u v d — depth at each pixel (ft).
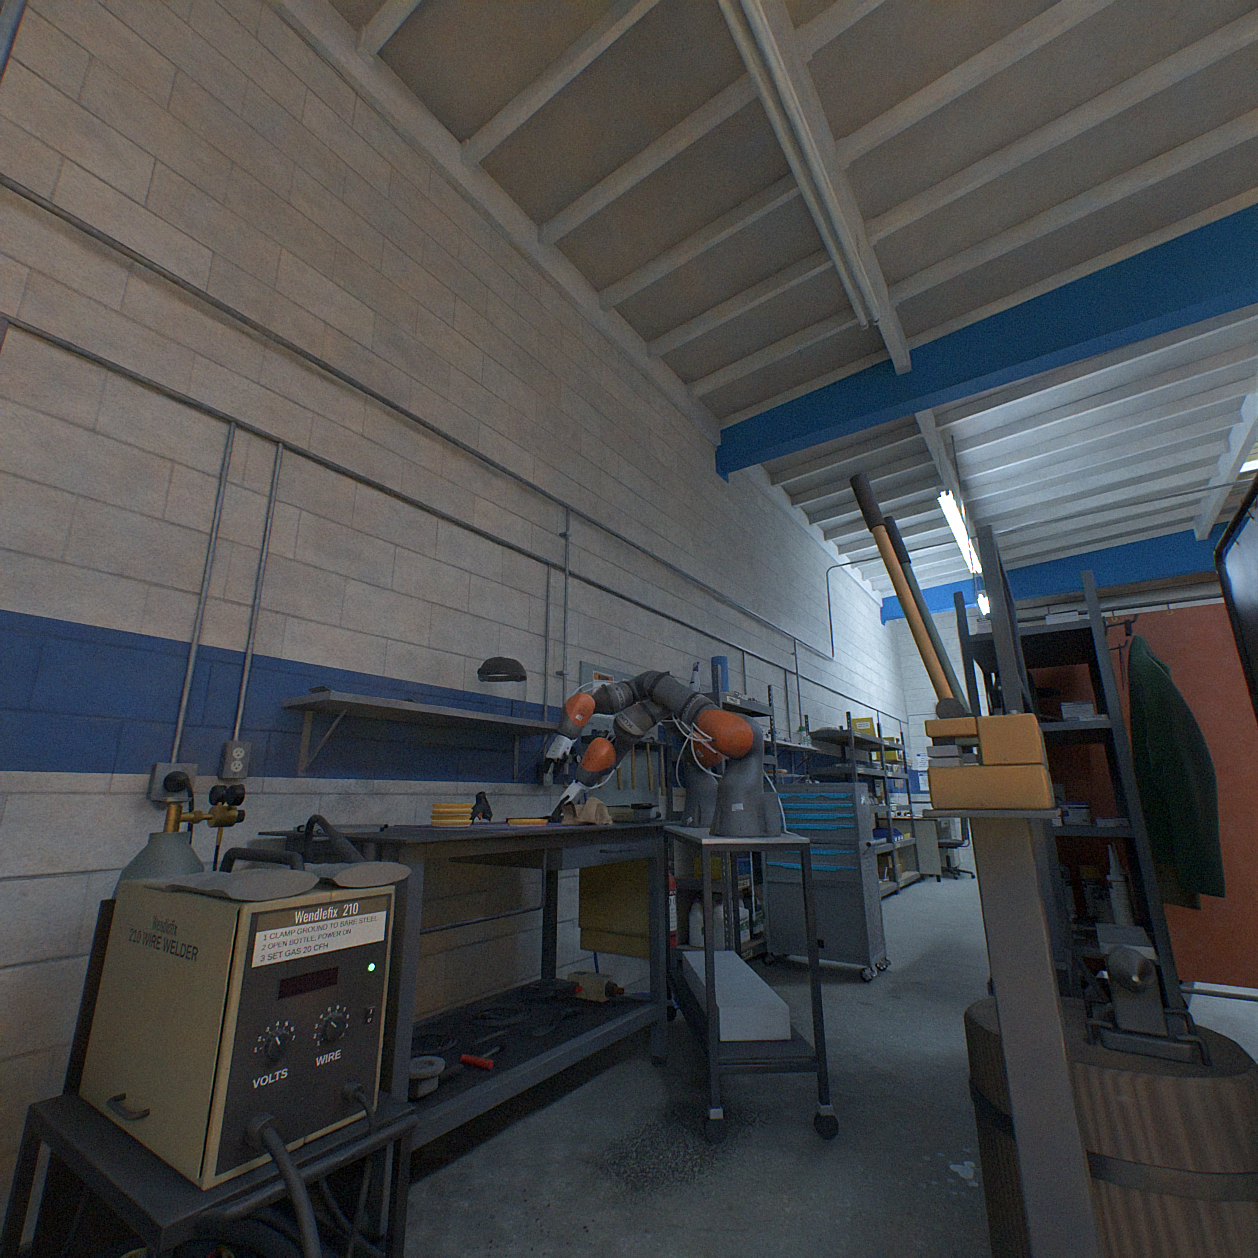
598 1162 5.818
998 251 12.916
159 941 3.661
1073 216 12.233
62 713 5.445
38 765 5.270
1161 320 12.834
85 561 5.736
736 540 18.688
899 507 24.609
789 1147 6.062
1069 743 9.045
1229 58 10.124
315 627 7.445
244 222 7.481
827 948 12.017
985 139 11.136
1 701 5.145
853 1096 7.093
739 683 17.313
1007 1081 2.980
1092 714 7.845
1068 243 13.301
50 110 6.049
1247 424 19.055
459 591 9.389
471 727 8.970
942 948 14.056
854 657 28.075
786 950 12.431
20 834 5.121
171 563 6.303
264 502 7.168
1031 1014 2.976
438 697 8.776
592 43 9.162
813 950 6.613
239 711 6.558
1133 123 11.010
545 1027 7.092
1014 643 7.472
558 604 11.285
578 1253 4.662
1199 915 8.345
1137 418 19.276
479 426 10.283
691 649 15.267
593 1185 5.475
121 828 5.661
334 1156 3.081
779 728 19.278
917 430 19.171
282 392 7.549
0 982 4.909
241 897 3.210
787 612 21.509
